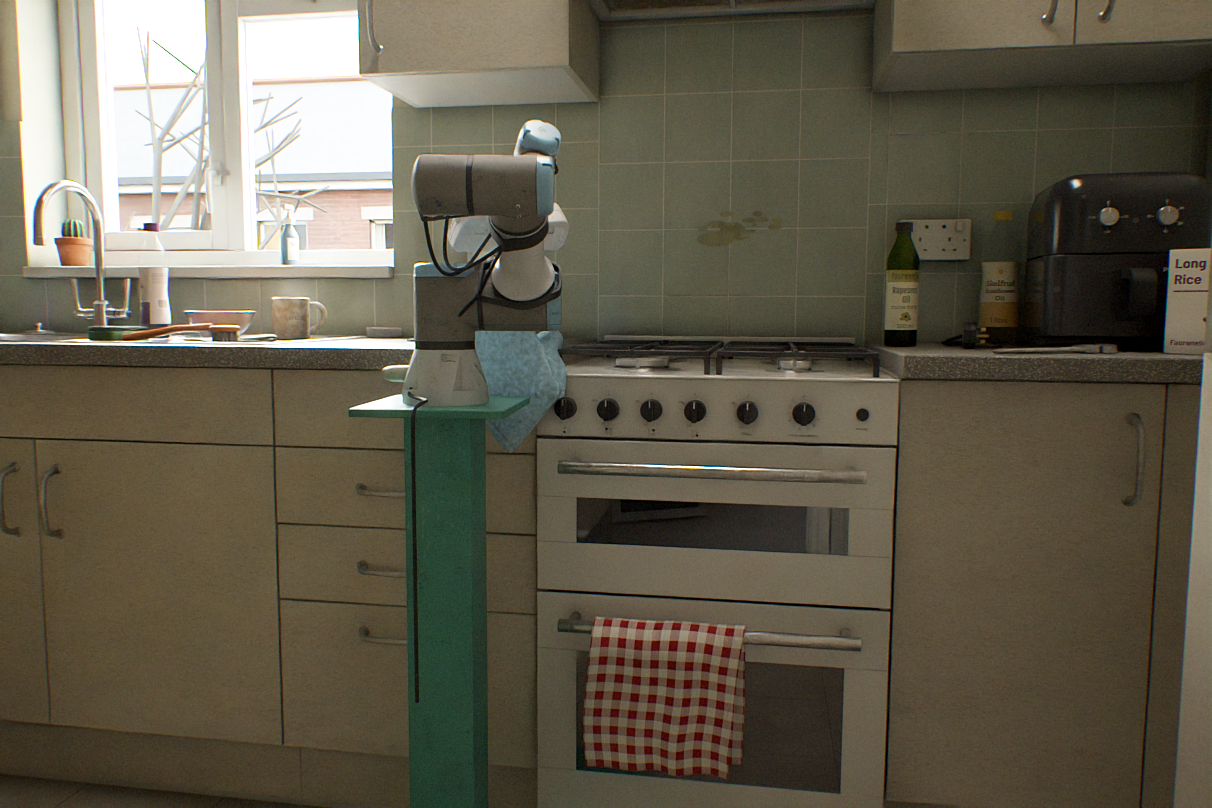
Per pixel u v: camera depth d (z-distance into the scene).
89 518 1.792
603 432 1.578
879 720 1.537
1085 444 1.470
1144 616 1.479
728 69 2.063
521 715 1.678
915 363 1.464
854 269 2.057
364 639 1.672
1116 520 1.473
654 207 2.120
